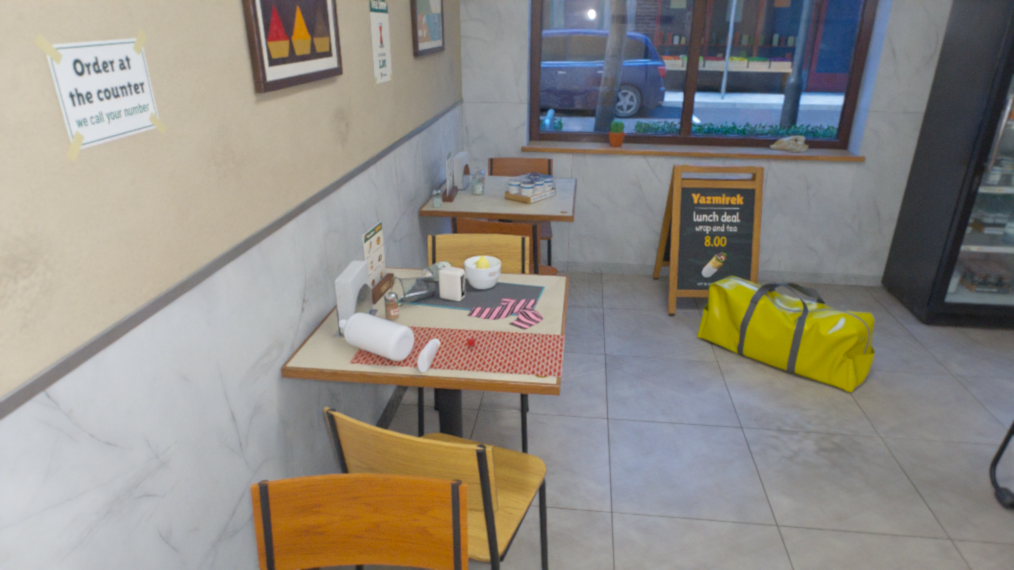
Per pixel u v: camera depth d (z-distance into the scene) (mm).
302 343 1737
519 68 3775
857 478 2362
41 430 908
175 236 1190
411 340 1652
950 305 3416
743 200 3551
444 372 1602
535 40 3881
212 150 1295
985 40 3083
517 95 3839
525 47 3725
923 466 2427
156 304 1134
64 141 923
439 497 1159
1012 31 2886
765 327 3053
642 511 2197
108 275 1024
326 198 1890
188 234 1230
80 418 980
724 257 3585
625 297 3868
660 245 3944
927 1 3410
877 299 3871
